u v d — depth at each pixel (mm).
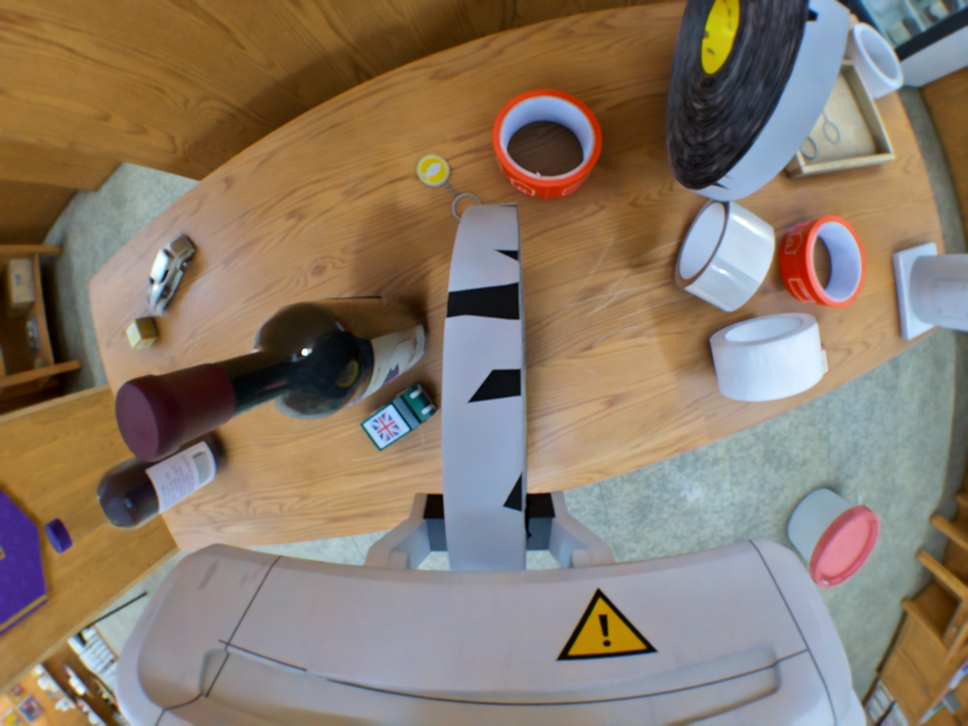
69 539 206
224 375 144
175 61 307
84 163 1025
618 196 350
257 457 447
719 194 229
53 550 785
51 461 922
